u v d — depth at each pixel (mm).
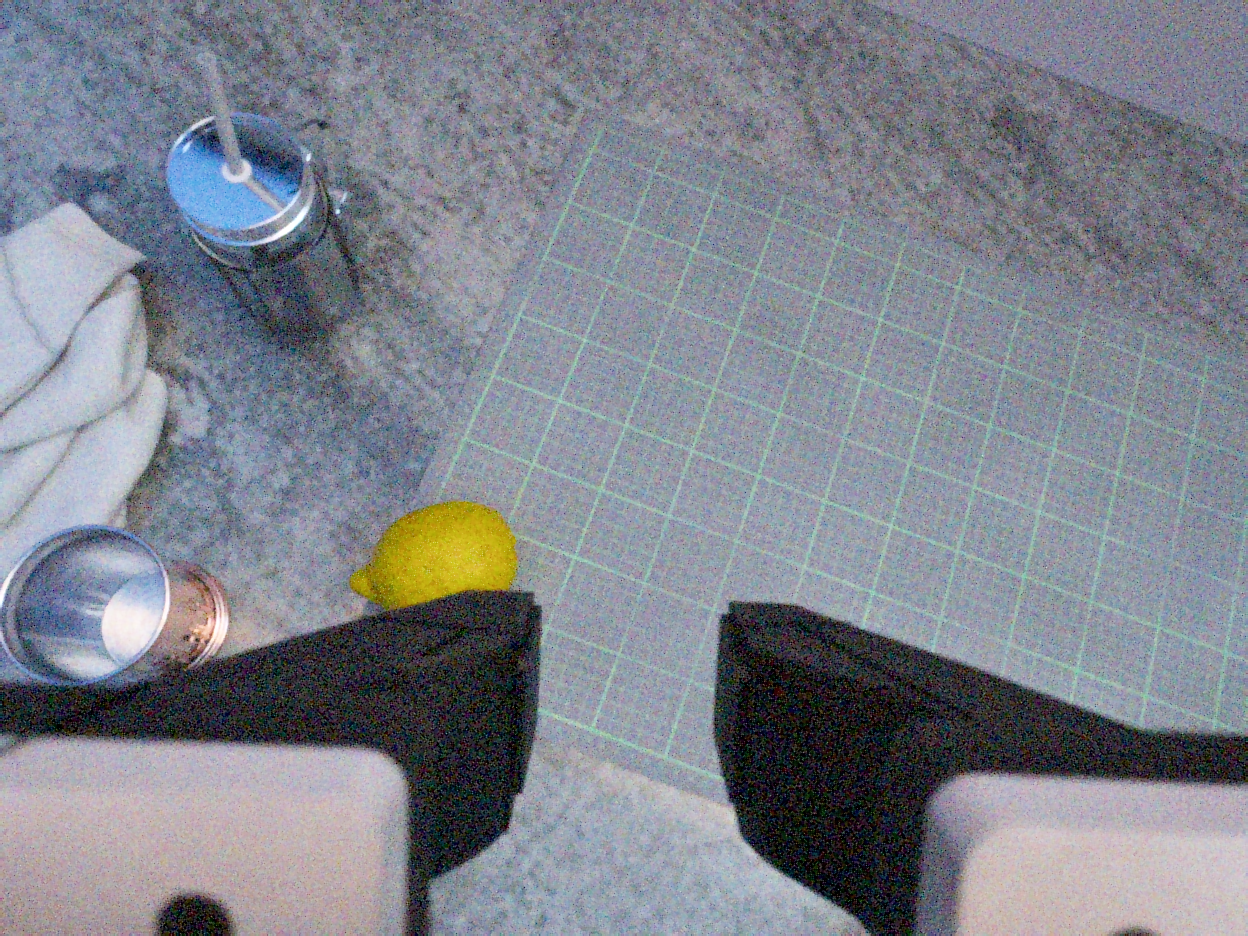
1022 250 700
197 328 614
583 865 549
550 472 610
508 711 90
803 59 726
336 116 668
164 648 486
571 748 566
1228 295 709
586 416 623
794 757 86
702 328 651
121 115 650
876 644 93
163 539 574
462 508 537
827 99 719
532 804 555
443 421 614
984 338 673
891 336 665
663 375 638
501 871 544
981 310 679
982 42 743
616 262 657
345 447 603
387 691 78
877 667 84
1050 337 679
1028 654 611
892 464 638
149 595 554
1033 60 742
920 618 610
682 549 605
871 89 726
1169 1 658
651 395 633
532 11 711
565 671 576
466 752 85
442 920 533
